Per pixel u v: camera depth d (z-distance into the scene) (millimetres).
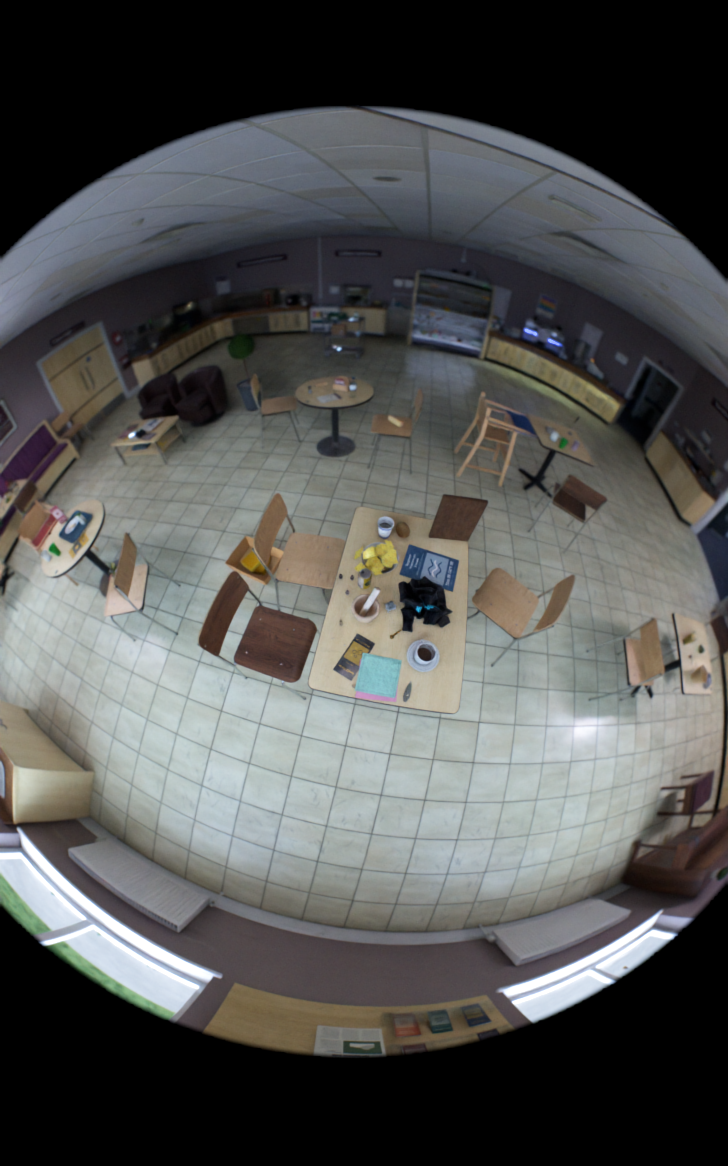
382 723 1843
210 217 998
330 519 2668
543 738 1738
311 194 899
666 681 1838
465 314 4687
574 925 532
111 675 1877
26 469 2592
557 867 1147
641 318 2120
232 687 1926
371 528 1689
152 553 2470
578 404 4785
